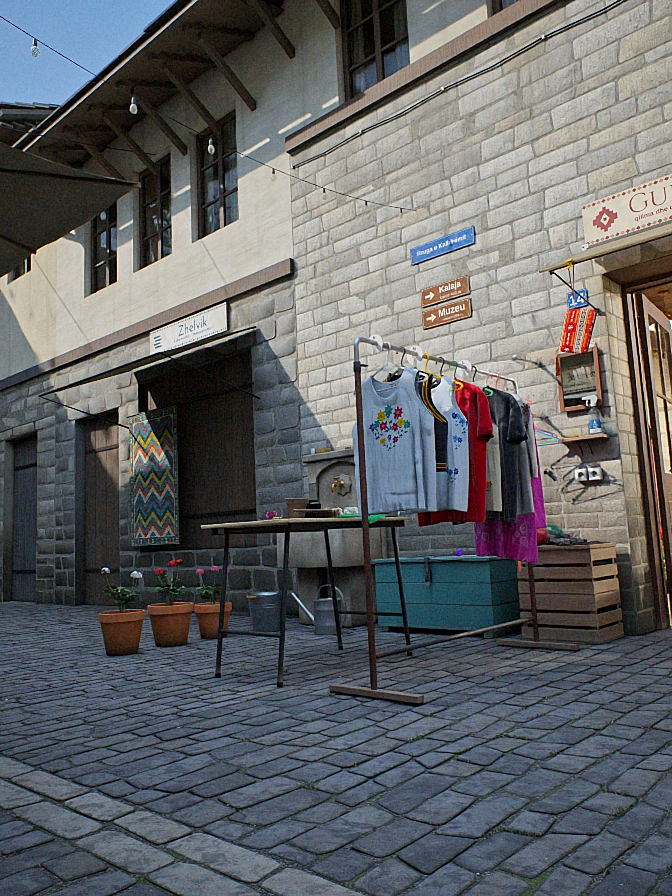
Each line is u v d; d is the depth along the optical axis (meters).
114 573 8.273
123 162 8.520
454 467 3.244
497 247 5.008
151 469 7.518
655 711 2.478
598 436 4.314
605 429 4.404
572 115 4.694
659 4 4.361
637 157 4.386
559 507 4.569
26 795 1.922
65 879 1.421
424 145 5.500
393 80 5.697
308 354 6.193
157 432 7.506
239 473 6.812
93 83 7.563
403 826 1.597
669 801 1.673
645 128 4.367
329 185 6.164
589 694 2.779
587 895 1.266
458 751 2.133
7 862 1.510
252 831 1.621
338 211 6.068
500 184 5.025
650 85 4.365
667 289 6.987
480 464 3.337
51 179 2.861
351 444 5.792
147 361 6.928
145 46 6.655
